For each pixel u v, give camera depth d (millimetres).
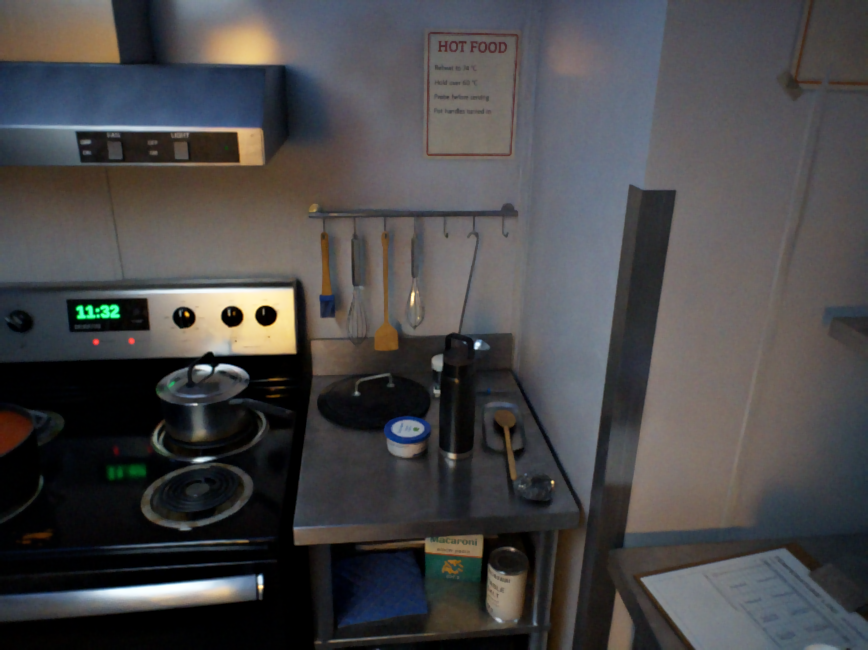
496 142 1582
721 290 1059
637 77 993
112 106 1091
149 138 1084
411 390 1627
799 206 1019
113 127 1074
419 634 1356
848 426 1185
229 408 1403
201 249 1605
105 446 1416
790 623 1005
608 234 1124
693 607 1031
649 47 951
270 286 1582
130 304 1548
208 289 1566
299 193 1581
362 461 1381
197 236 1592
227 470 1317
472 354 1324
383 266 1599
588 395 1244
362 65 1493
